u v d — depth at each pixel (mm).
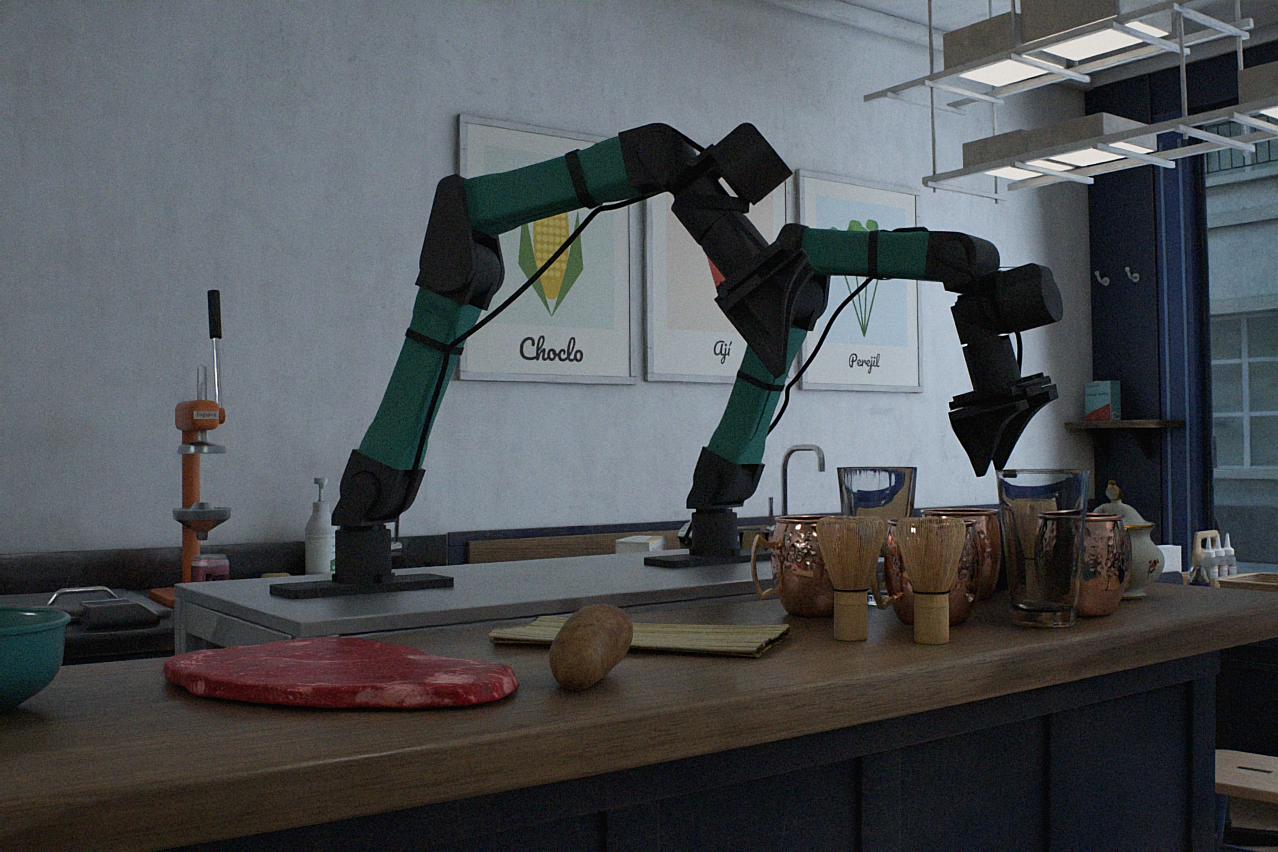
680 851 963
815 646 1061
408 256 3043
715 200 1238
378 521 1367
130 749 697
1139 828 1322
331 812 688
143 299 2674
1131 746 1315
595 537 3313
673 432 3496
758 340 1221
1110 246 4581
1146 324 4455
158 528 2680
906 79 4094
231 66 2797
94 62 2621
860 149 3957
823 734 1044
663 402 3479
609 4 3409
